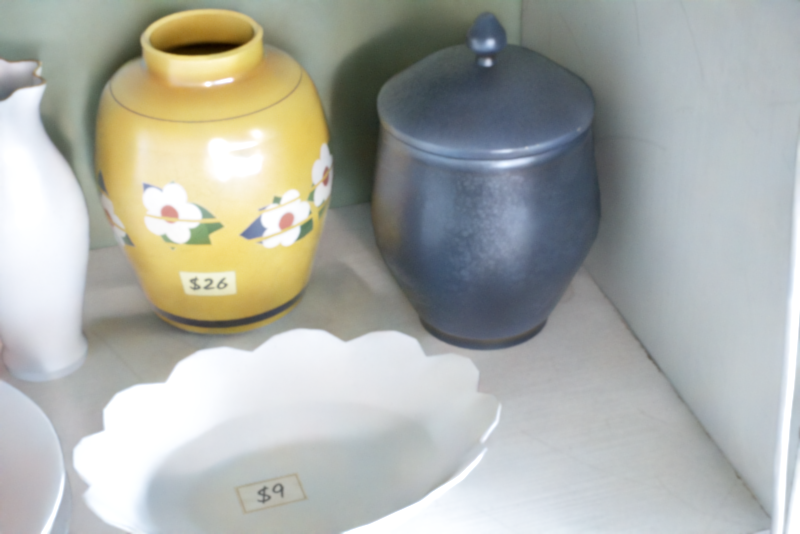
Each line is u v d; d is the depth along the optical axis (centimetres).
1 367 67.2
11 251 61.4
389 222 64.1
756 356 57.1
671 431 62.4
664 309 64.7
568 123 61.4
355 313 70.1
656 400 64.2
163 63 62.7
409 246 63.4
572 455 61.3
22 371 66.0
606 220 69.4
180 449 59.7
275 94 63.5
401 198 63.0
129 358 67.5
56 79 70.1
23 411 58.4
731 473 60.2
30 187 60.9
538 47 74.0
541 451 61.6
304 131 64.2
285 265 66.6
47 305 63.7
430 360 61.1
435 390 60.7
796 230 48.6
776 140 52.6
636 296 67.5
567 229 63.1
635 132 64.3
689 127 59.2
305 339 62.1
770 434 57.1
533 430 62.7
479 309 64.7
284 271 66.9
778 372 55.6
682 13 58.0
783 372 52.0
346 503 58.1
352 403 61.8
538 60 63.4
